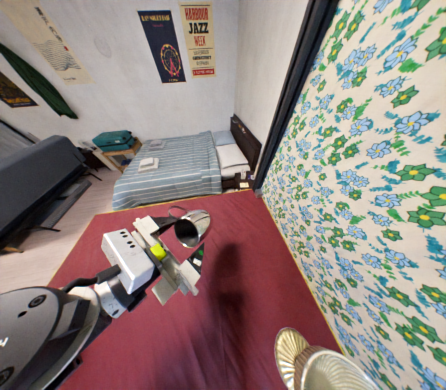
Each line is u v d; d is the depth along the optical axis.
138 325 0.313
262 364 0.265
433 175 0.127
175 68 1.541
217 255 0.422
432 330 0.144
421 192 0.136
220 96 1.878
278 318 0.311
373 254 0.189
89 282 0.100
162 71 1.541
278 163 0.410
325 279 0.290
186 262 0.194
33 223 1.530
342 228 0.230
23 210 1.274
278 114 0.317
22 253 1.295
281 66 0.781
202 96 1.835
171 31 1.309
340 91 0.198
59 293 0.080
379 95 0.156
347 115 0.194
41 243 1.364
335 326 0.283
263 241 0.449
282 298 0.338
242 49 1.339
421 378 0.159
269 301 0.334
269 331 0.297
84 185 1.935
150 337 0.298
